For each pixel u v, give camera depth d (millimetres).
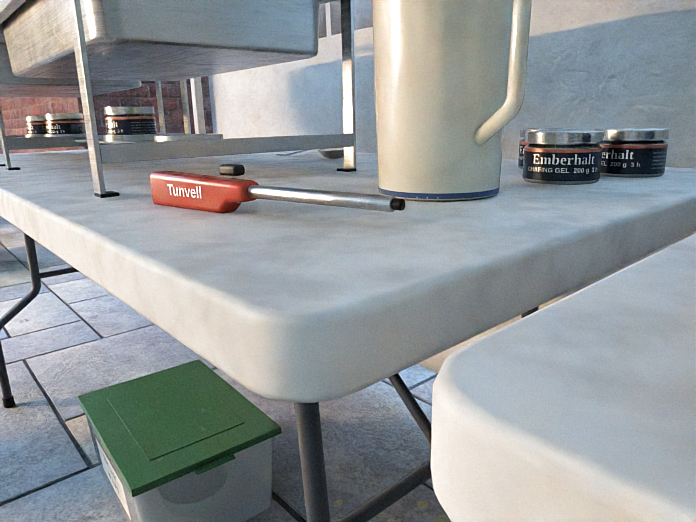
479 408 138
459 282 260
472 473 137
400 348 238
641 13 918
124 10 560
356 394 1618
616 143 637
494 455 129
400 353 238
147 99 2976
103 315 2339
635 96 952
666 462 113
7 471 1282
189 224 396
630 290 226
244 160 1060
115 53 663
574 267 344
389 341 232
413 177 477
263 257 294
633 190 526
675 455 115
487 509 135
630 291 224
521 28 400
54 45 677
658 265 262
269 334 211
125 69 854
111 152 551
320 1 757
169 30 597
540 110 1119
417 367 1788
